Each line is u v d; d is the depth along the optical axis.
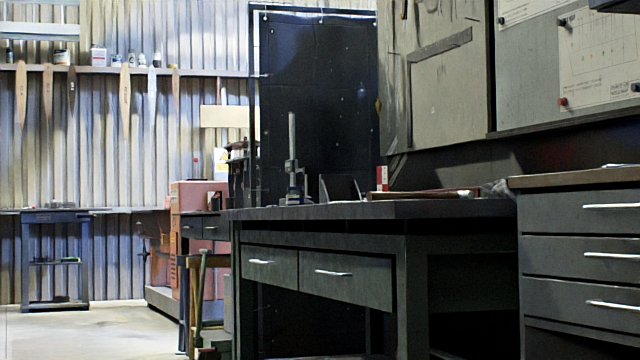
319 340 4.500
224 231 4.763
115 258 9.886
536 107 3.111
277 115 4.473
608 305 1.855
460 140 3.599
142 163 10.014
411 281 2.355
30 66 9.496
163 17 10.148
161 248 8.914
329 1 10.700
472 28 3.503
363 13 4.625
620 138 2.735
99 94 9.889
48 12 9.788
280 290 4.472
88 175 9.839
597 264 1.958
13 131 9.622
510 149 3.333
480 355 3.549
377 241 2.541
